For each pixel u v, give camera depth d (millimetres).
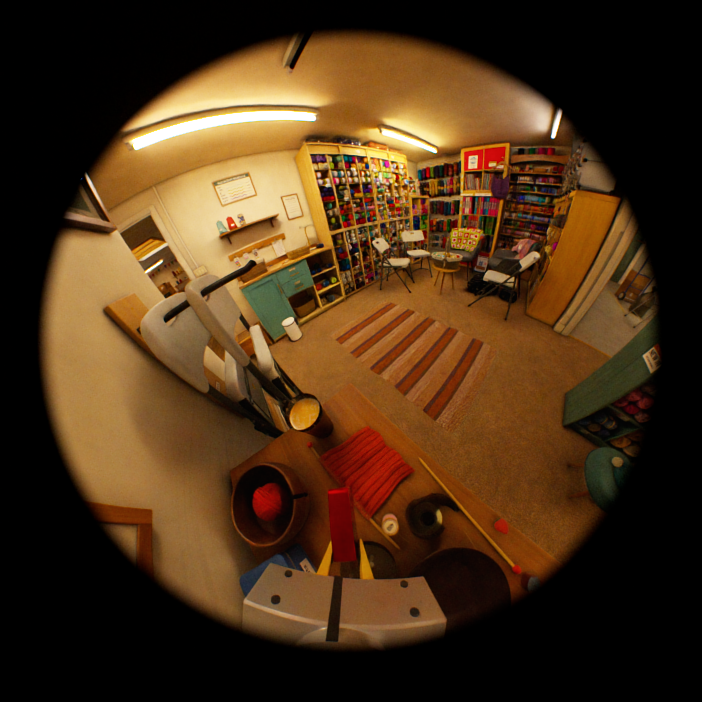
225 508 210
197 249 1211
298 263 1691
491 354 1181
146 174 455
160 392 253
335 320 2106
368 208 1910
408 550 148
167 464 168
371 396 1202
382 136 1220
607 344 699
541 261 1374
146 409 191
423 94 497
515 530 111
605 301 1061
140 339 239
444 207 2440
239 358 328
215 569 89
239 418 558
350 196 1675
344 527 112
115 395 135
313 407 300
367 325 1874
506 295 1639
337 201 1623
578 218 509
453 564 109
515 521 359
